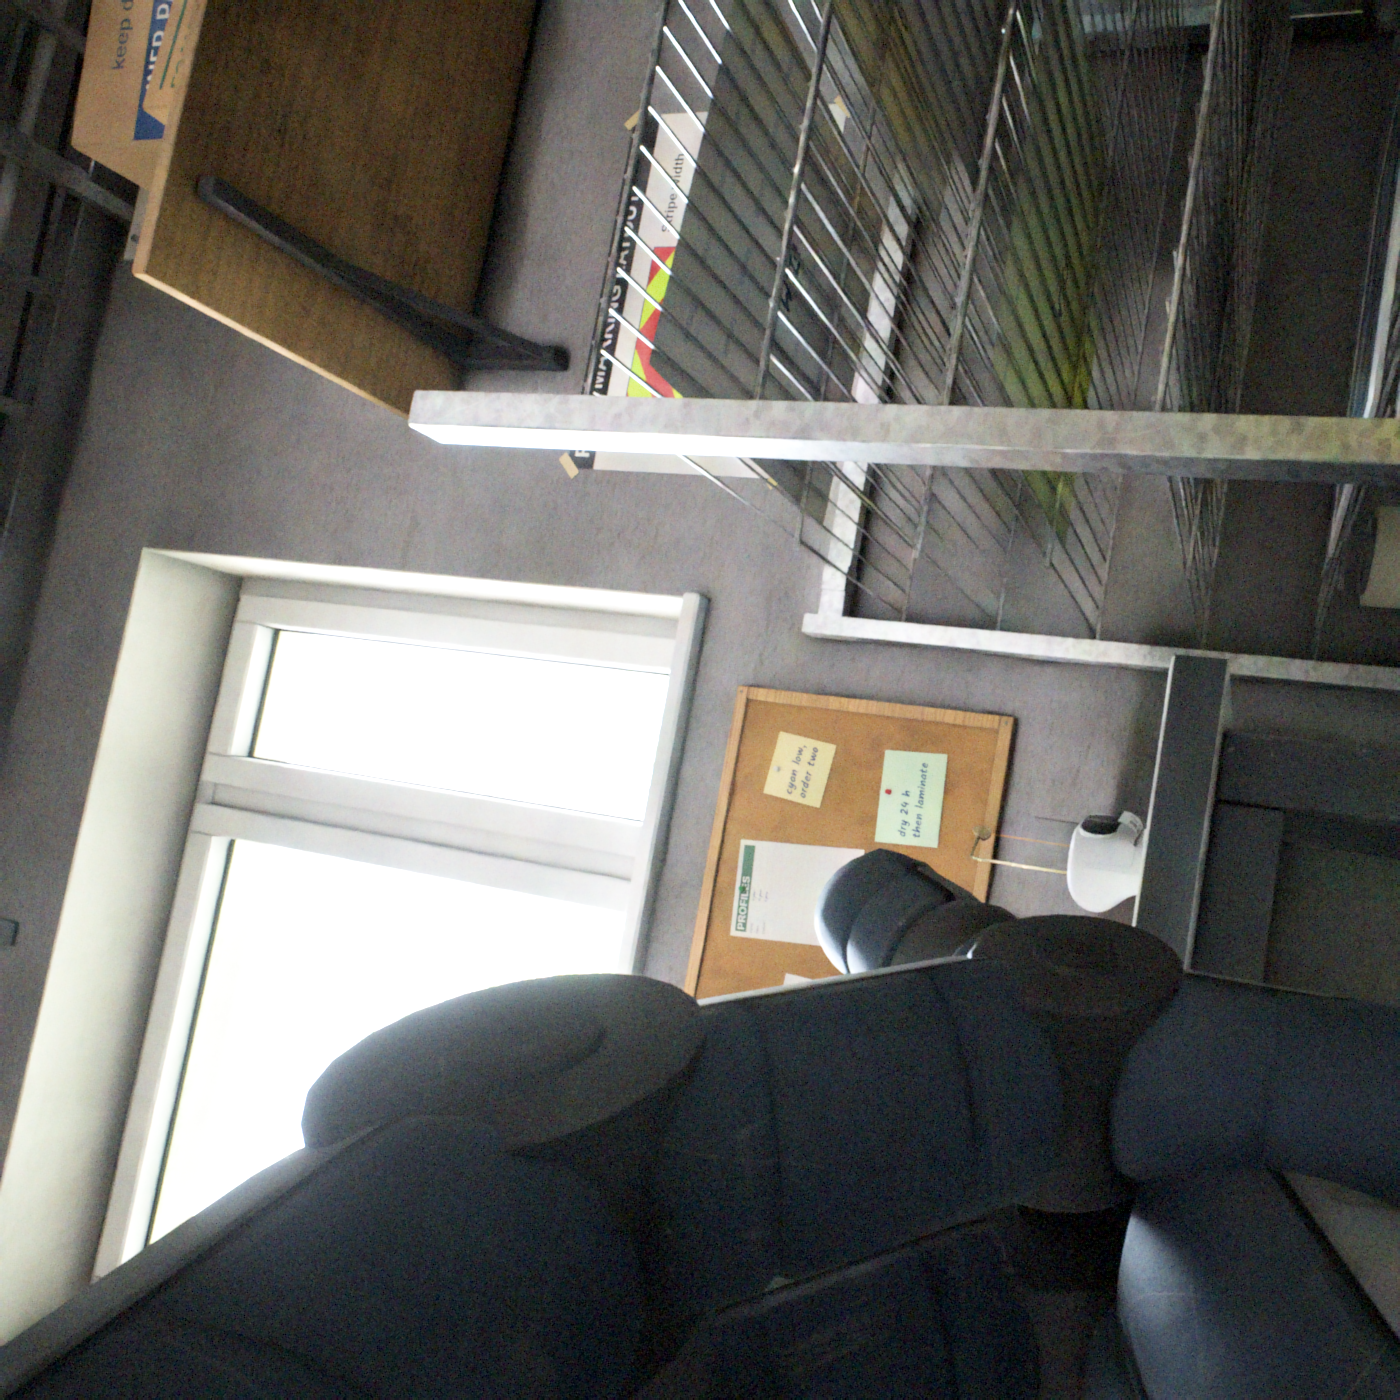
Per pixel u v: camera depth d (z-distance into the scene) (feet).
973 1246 0.197
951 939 0.290
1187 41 3.891
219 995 5.897
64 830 5.115
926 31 2.510
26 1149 5.037
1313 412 3.702
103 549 5.271
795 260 2.805
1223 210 2.468
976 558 3.984
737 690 4.129
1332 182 3.780
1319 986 3.473
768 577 4.218
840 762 3.994
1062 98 2.370
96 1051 5.292
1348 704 3.554
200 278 3.572
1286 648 3.631
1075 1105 0.176
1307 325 3.744
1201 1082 0.170
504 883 4.936
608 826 4.819
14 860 5.184
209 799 5.582
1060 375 2.679
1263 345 3.779
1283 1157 0.166
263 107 3.702
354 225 4.109
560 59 4.834
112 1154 5.439
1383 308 1.889
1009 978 0.178
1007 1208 0.213
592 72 4.773
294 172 3.844
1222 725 1.412
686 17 4.664
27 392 5.208
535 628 5.059
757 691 4.105
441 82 4.413
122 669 5.167
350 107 4.025
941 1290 0.187
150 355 5.343
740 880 4.049
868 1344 0.174
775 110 2.604
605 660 4.929
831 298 3.040
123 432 5.331
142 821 5.359
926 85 3.510
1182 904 1.320
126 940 5.362
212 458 5.139
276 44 3.716
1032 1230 0.205
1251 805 1.481
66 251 5.253
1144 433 1.685
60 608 5.305
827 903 0.341
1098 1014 0.170
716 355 2.494
